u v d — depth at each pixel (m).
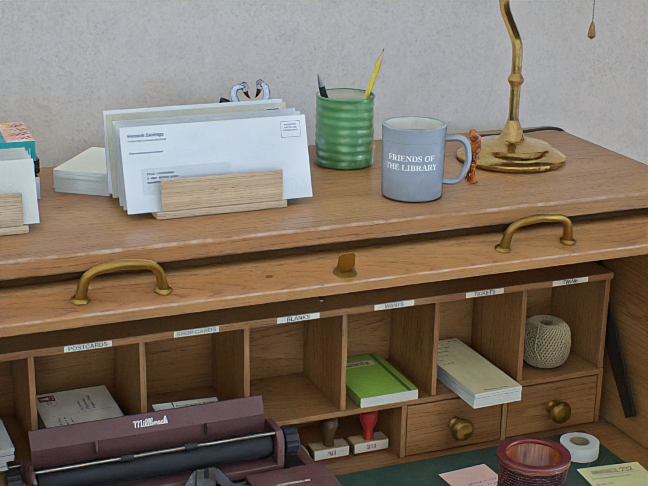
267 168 1.619
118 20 1.808
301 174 1.636
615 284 1.912
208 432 1.607
